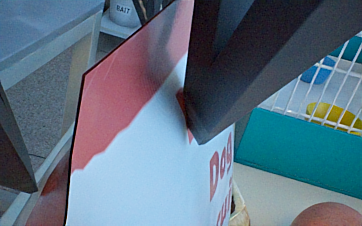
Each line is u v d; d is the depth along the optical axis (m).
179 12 0.095
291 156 0.403
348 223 0.278
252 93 0.076
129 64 0.068
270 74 0.071
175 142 0.087
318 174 0.408
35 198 0.081
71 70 0.851
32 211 0.078
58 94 1.899
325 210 0.290
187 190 0.095
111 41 2.545
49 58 0.660
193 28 0.088
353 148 0.391
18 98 1.797
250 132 0.397
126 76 0.068
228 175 0.146
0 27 0.602
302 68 0.073
